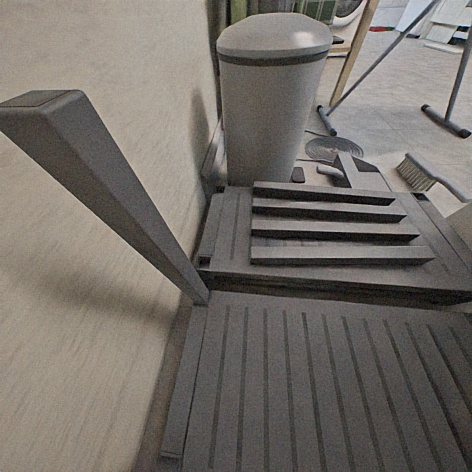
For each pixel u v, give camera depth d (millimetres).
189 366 284
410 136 797
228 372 277
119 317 204
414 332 300
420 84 1222
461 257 326
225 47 303
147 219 123
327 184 618
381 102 1052
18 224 109
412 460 219
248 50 282
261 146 410
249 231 381
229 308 334
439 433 231
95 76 155
